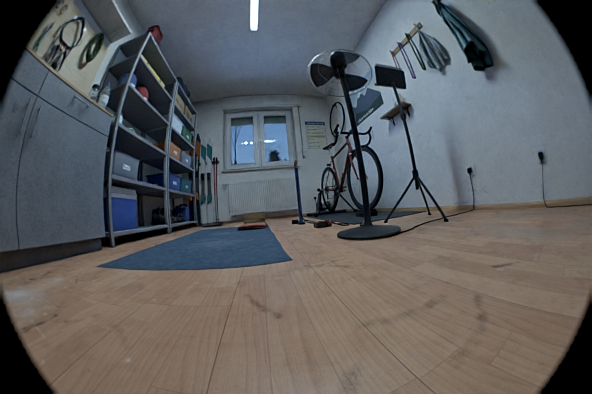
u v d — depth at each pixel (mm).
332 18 1549
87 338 85
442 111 1104
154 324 186
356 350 152
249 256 623
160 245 899
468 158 955
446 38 763
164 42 1406
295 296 312
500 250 256
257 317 244
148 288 314
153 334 162
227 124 3243
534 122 354
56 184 335
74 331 77
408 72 1339
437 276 272
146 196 1782
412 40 1084
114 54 773
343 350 156
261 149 3339
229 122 3252
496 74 509
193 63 2010
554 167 269
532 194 456
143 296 270
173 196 2198
